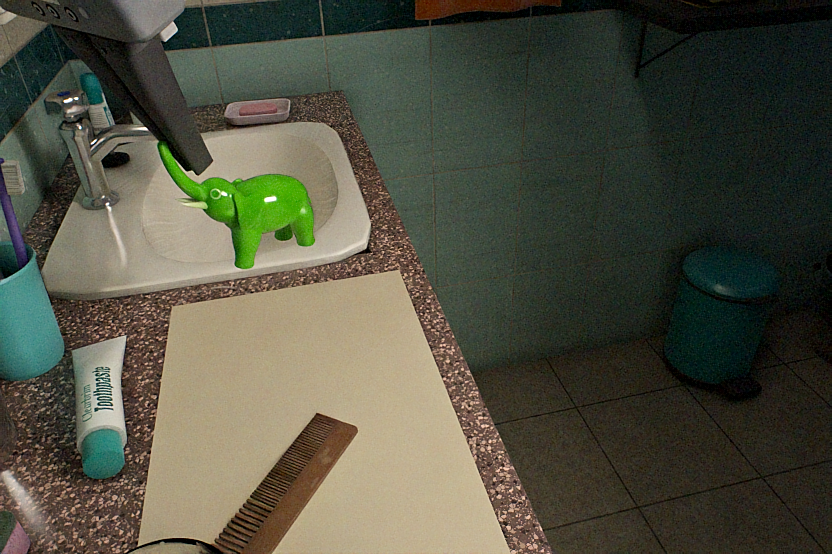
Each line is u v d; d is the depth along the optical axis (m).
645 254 1.615
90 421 0.469
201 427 0.502
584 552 1.256
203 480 0.459
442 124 1.293
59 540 0.424
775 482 1.375
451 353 0.566
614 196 1.493
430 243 1.445
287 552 0.409
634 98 1.363
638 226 1.559
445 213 1.411
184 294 0.659
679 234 1.605
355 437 0.487
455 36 1.202
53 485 0.462
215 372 0.555
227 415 0.512
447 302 1.550
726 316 1.482
